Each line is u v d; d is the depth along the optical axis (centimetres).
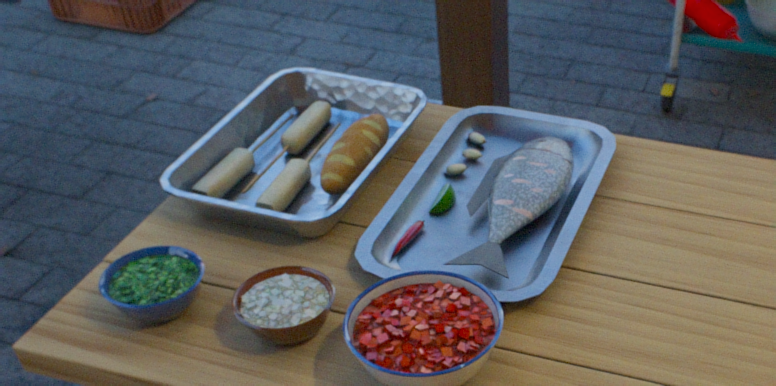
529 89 282.9
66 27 306.6
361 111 123.8
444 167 115.0
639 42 305.3
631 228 107.6
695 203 111.3
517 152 113.4
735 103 277.9
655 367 91.4
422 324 86.0
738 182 114.5
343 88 123.4
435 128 122.8
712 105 276.9
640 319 96.4
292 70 124.0
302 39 304.0
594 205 110.7
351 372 90.6
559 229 105.7
